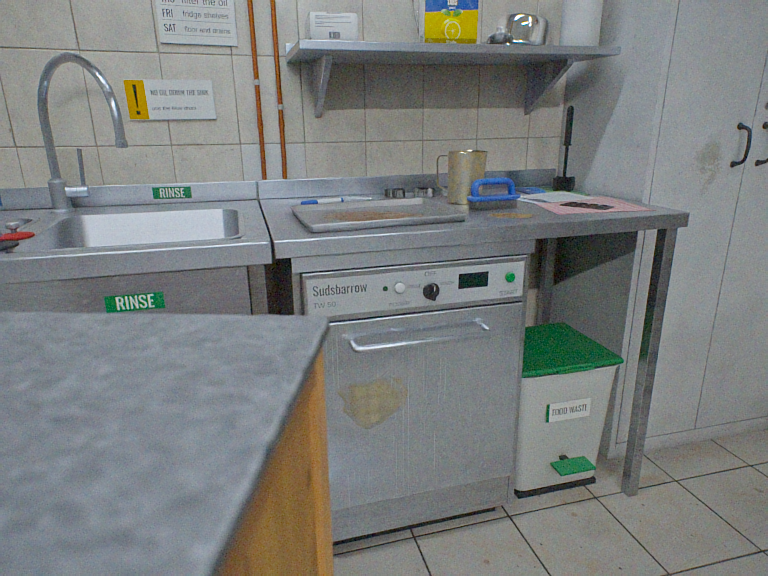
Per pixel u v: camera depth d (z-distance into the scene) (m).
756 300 1.828
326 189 1.761
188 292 1.122
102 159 1.578
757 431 2.032
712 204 1.661
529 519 1.596
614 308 1.750
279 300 1.738
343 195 1.785
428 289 1.263
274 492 0.524
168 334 0.648
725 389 1.913
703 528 1.563
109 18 1.485
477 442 1.445
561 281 2.026
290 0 1.591
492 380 1.400
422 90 1.771
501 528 1.562
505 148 1.910
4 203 1.529
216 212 1.529
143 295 1.099
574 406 1.613
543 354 1.629
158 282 1.100
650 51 1.511
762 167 1.671
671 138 1.553
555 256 2.050
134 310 1.103
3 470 0.403
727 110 1.576
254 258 1.131
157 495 0.373
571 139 1.890
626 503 1.660
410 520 1.488
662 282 1.475
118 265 1.063
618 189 1.681
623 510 1.631
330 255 1.186
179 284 1.112
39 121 1.510
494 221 1.318
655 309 1.497
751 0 1.493
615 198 1.650
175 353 0.595
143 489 0.379
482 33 1.771
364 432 1.339
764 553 1.481
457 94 1.807
